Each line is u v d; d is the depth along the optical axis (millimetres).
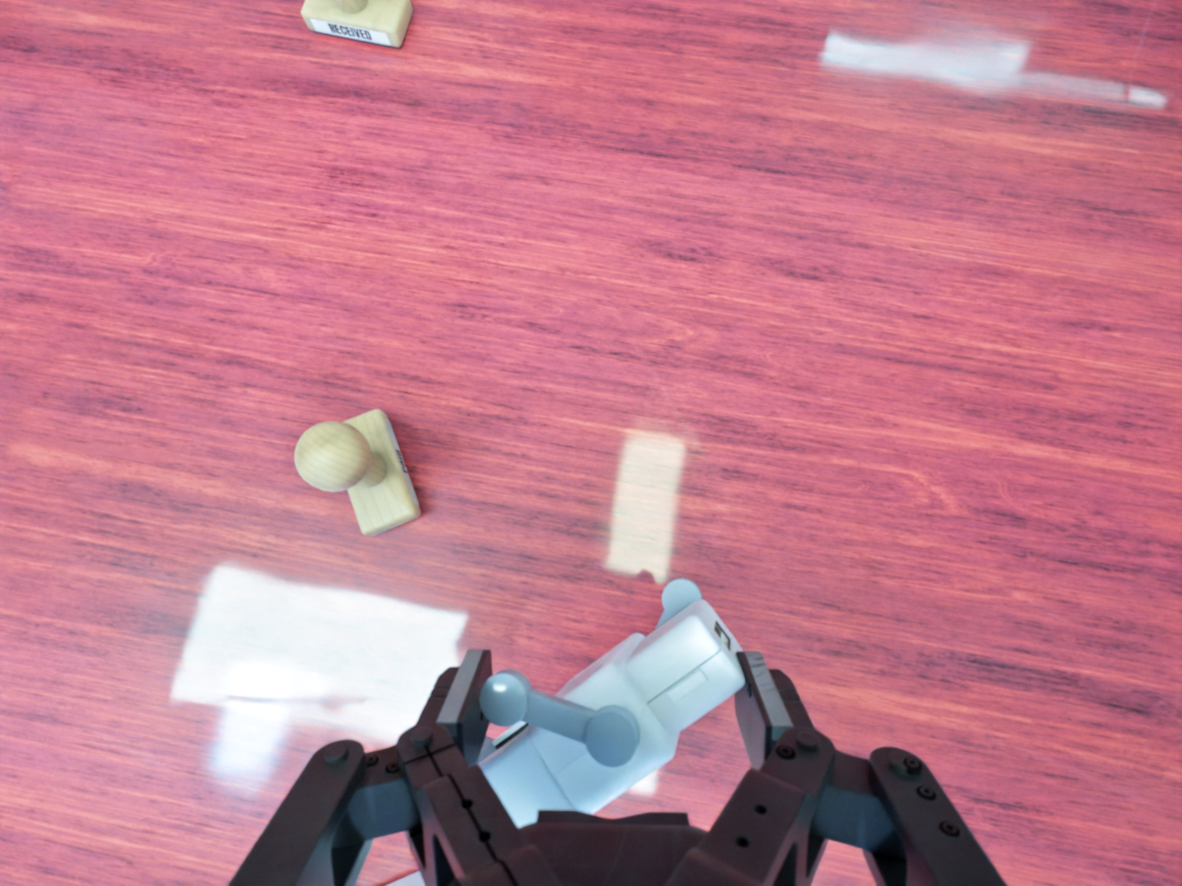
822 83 378
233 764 312
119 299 363
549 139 376
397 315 356
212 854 305
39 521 339
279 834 120
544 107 380
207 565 332
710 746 308
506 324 354
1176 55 376
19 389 354
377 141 379
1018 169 364
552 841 119
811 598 321
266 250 366
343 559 331
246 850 305
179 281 364
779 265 356
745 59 383
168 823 308
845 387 341
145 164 380
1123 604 316
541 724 168
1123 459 330
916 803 125
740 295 353
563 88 382
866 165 367
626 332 351
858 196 363
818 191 365
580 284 357
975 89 375
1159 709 306
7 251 371
